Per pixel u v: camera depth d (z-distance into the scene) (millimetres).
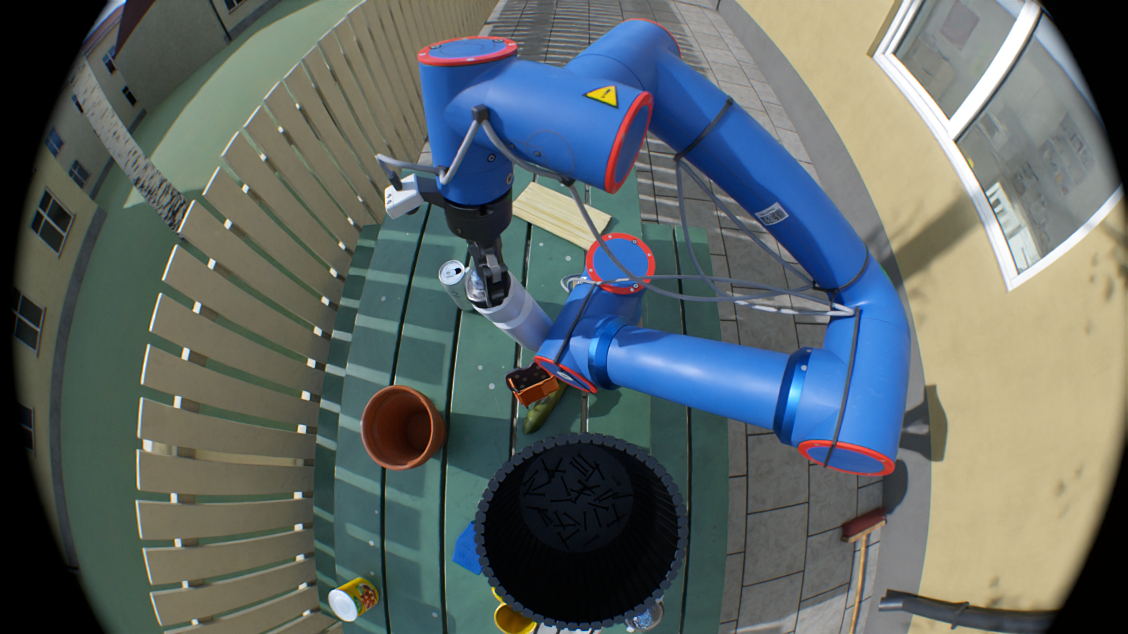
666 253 1169
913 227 1147
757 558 1172
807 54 1703
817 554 1152
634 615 307
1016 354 531
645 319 775
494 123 214
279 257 847
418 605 540
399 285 794
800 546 1177
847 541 1106
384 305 775
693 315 1093
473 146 252
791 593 1091
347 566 556
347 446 657
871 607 969
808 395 289
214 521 468
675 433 966
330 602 440
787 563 1151
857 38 1149
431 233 846
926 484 936
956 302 895
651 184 1820
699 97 237
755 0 2123
